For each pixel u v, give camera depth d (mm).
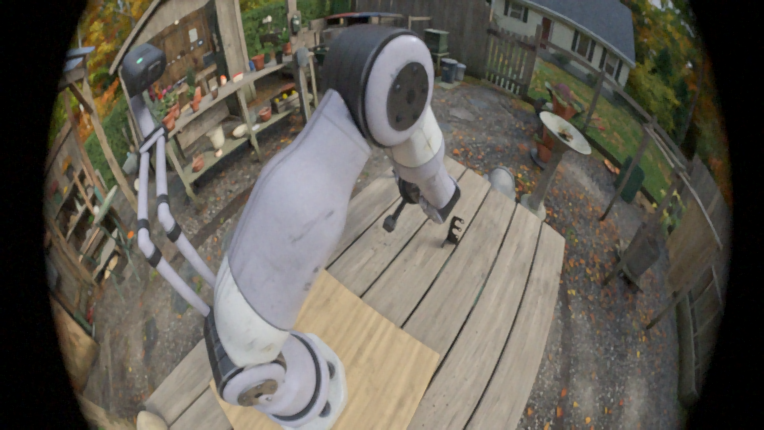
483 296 417
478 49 3714
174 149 2295
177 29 2260
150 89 1458
